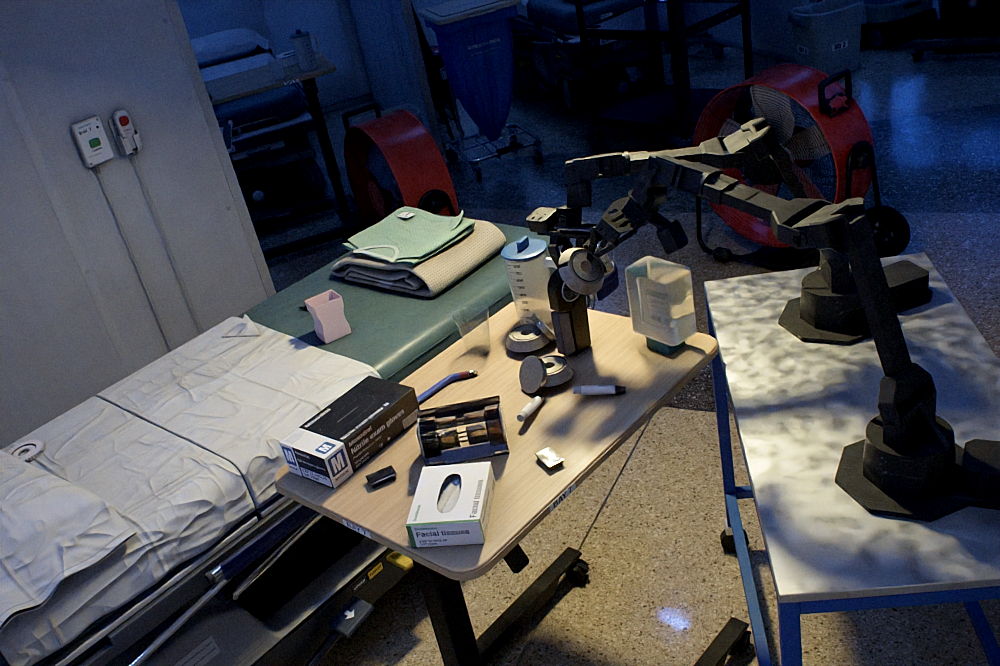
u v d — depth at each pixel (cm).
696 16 488.5
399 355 232.0
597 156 181.7
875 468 147.2
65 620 179.7
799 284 208.7
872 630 224.7
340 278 276.8
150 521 191.6
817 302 187.9
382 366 228.8
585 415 174.6
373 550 242.9
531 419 177.0
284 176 626.6
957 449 152.1
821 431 164.3
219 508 200.3
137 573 189.2
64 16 270.8
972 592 131.6
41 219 278.0
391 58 636.0
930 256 368.1
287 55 490.4
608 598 250.0
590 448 165.8
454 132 634.6
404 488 166.7
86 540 183.5
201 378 239.4
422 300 253.4
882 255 372.1
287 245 495.9
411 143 400.5
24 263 277.1
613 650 235.1
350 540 258.9
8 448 228.6
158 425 223.4
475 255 260.5
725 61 646.7
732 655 226.8
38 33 266.5
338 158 637.1
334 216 542.2
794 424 167.4
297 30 462.2
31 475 190.9
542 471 162.9
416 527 150.4
